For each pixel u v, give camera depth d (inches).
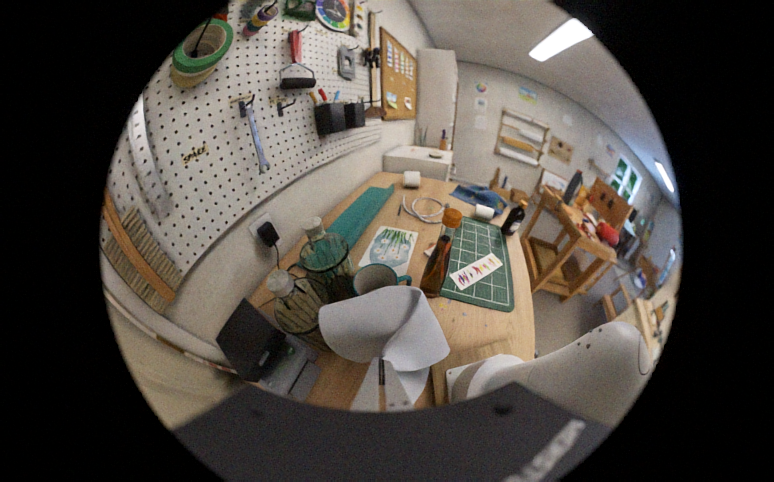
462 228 20.76
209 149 5.61
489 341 10.52
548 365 2.78
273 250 15.80
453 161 111.11
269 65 5.73
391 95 28.07
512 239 19.35
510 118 70.16
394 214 23.26
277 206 15.14
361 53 13.82
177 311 4.69
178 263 5.01
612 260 22.67
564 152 61.58
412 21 17.98
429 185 30.63
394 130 37.24
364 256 17.61
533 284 45.74
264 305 12.75
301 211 18.90
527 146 73.43
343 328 6.13
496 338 10.60
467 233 20.03
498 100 65.40
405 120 41.89
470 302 13.24
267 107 8.53
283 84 7.79
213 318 8.58
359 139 23.95
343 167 24.20
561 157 65.42
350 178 27.03
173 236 4.45
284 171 13.69
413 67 31.91
